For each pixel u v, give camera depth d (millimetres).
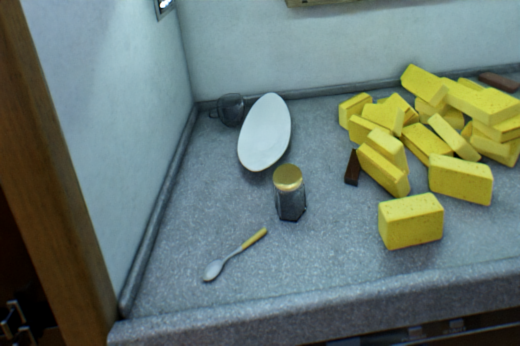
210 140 881
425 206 540
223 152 826
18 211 367
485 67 1107
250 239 571
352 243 558
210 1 962
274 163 770
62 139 386
